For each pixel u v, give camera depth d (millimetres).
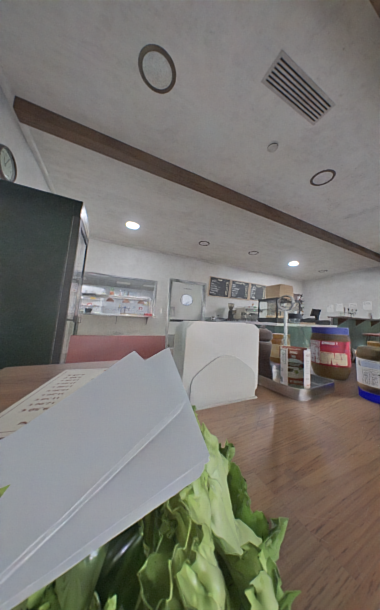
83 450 90
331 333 515
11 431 231
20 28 1099
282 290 3147
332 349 507
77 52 1190
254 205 2543
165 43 1135
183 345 321
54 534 65
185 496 82
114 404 113
